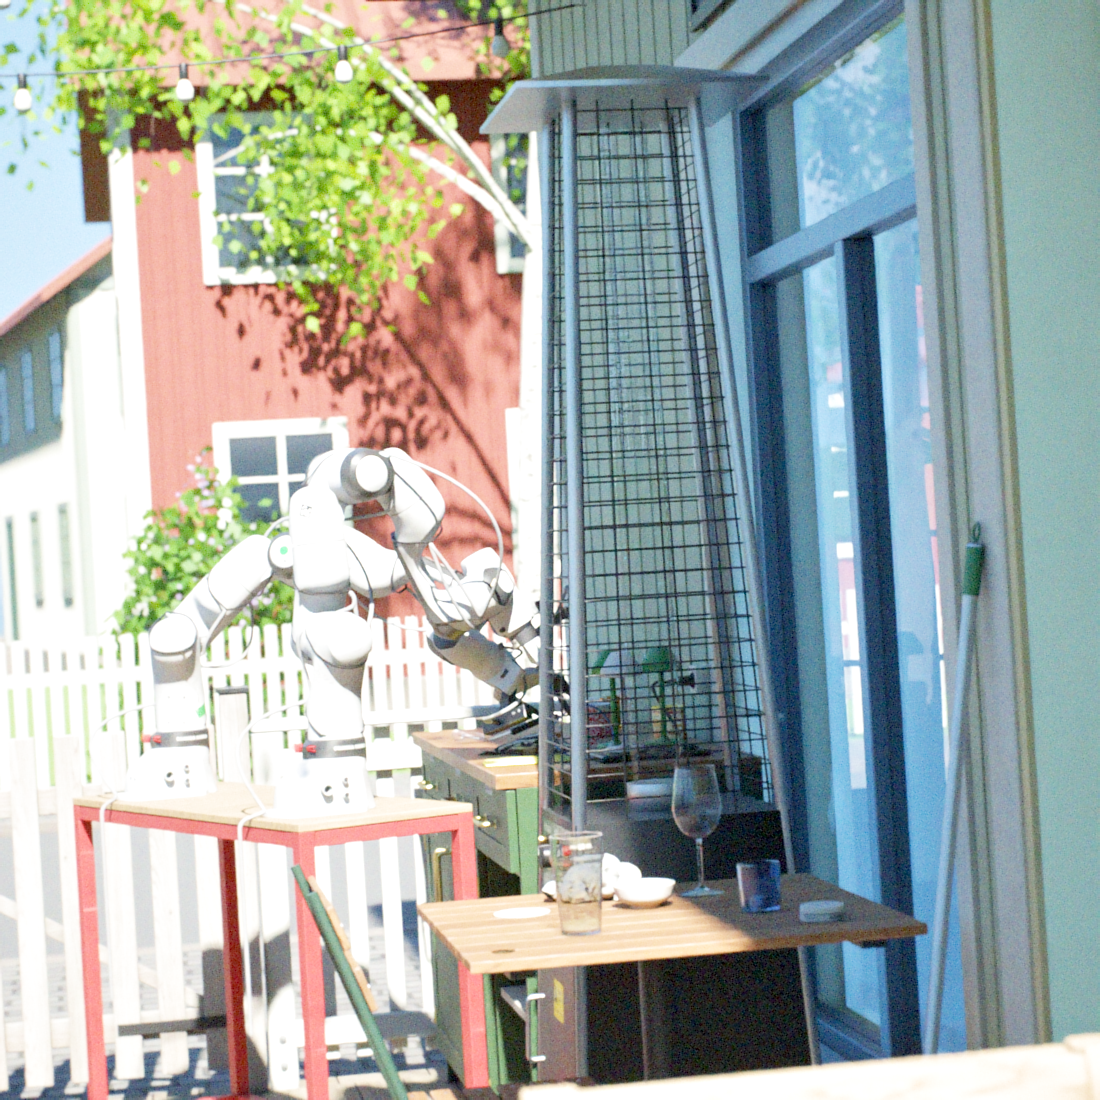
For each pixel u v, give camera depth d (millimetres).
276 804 4962
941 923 3704
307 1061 4769
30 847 6436
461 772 5739
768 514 5417
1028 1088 2034
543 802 4952
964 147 3726
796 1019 4620
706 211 4702
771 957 4621
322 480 5025
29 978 6430
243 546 5610
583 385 6921
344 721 4972
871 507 4707
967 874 3886
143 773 5530
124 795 5543
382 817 4856
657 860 4599
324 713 4969
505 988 5517
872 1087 2015
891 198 4395
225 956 5861
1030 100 3667
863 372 4709
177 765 5555
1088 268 3677
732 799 4892
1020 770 3677
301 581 4982
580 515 4622
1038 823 3649
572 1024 4599
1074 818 3658
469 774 5451
